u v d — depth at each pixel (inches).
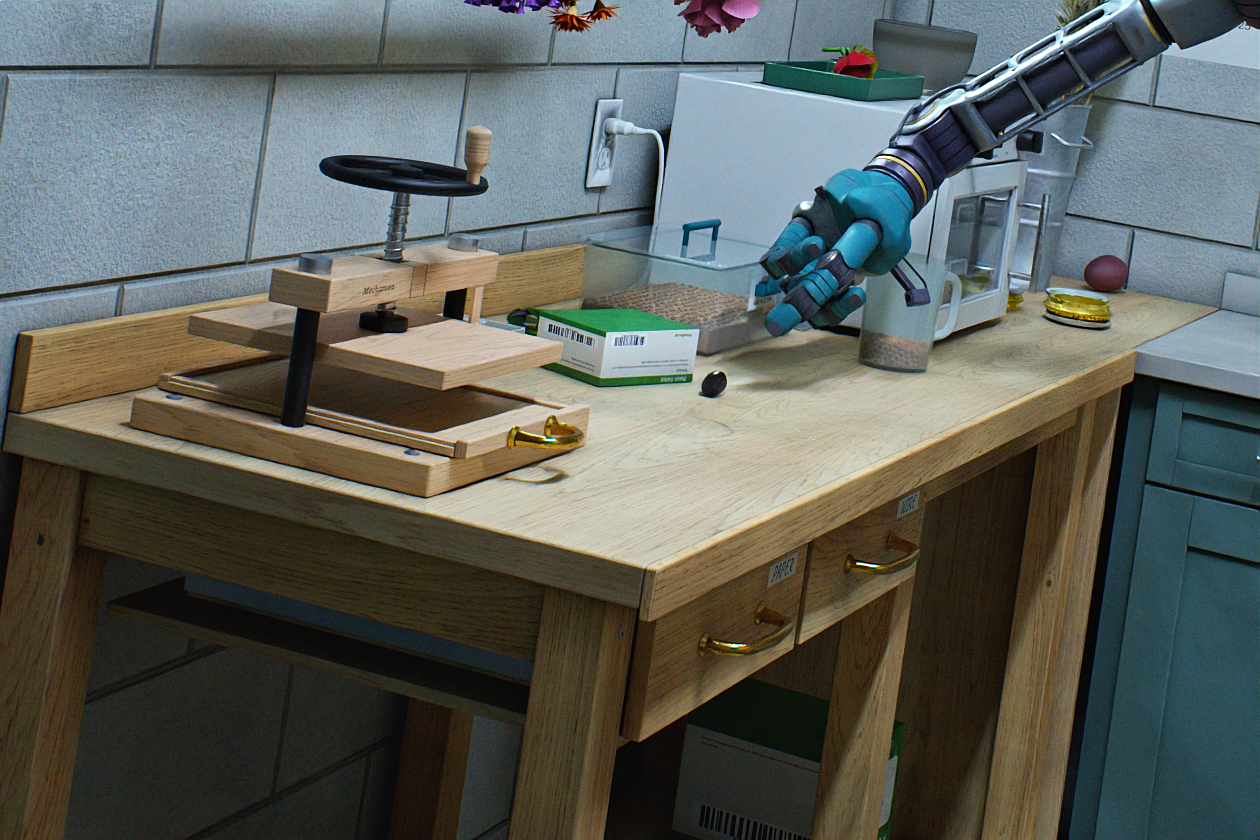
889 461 99.49
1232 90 159.54
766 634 91.88
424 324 92.70
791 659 144.06
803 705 137.68
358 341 87.80
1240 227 159.35
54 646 87.65
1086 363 130.35
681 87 130.95
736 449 97.63
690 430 99.86
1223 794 137.03
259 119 99.29
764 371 114.77
